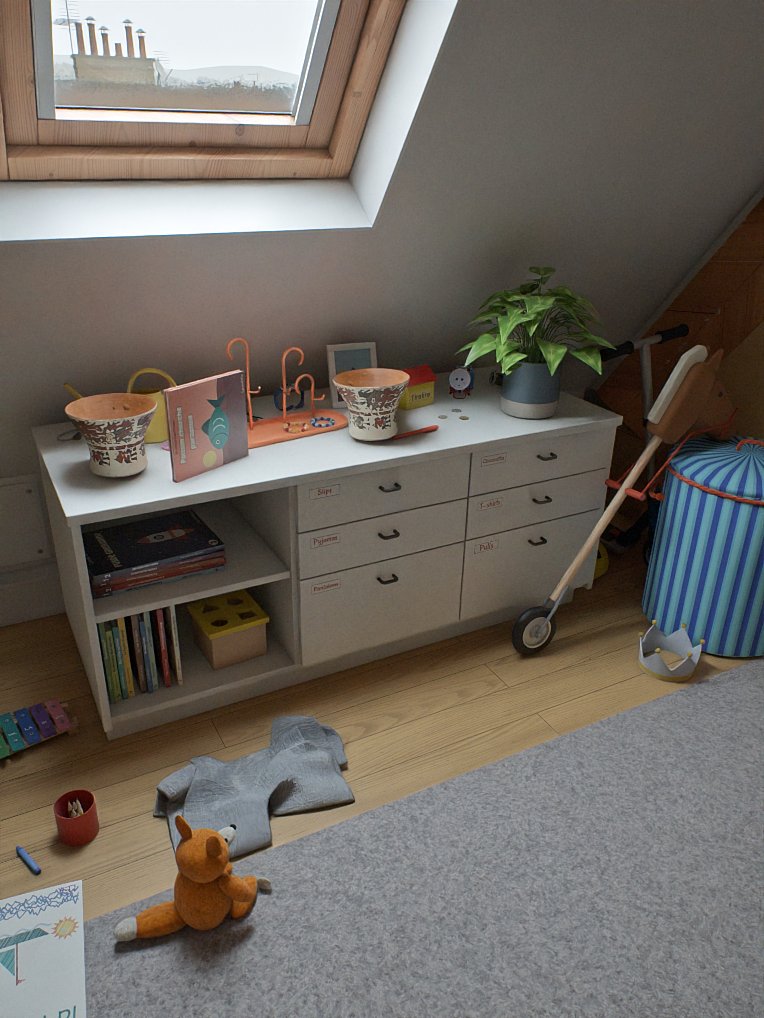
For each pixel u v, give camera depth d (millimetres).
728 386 2425
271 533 1895
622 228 2167
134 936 1351
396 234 1853
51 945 1355
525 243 2065
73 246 1542
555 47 1549
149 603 1689
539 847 1563
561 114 1711
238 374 1686
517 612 2294
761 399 2333
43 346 1749
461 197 1824
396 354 2304
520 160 1789
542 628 2096
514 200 1901
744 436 2408
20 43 1355
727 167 2099
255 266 1774
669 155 1967
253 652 1940
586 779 1731
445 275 2059
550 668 2088
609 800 1677
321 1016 1257
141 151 1613
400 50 1564
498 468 1963
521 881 1491
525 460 1995
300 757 1695
